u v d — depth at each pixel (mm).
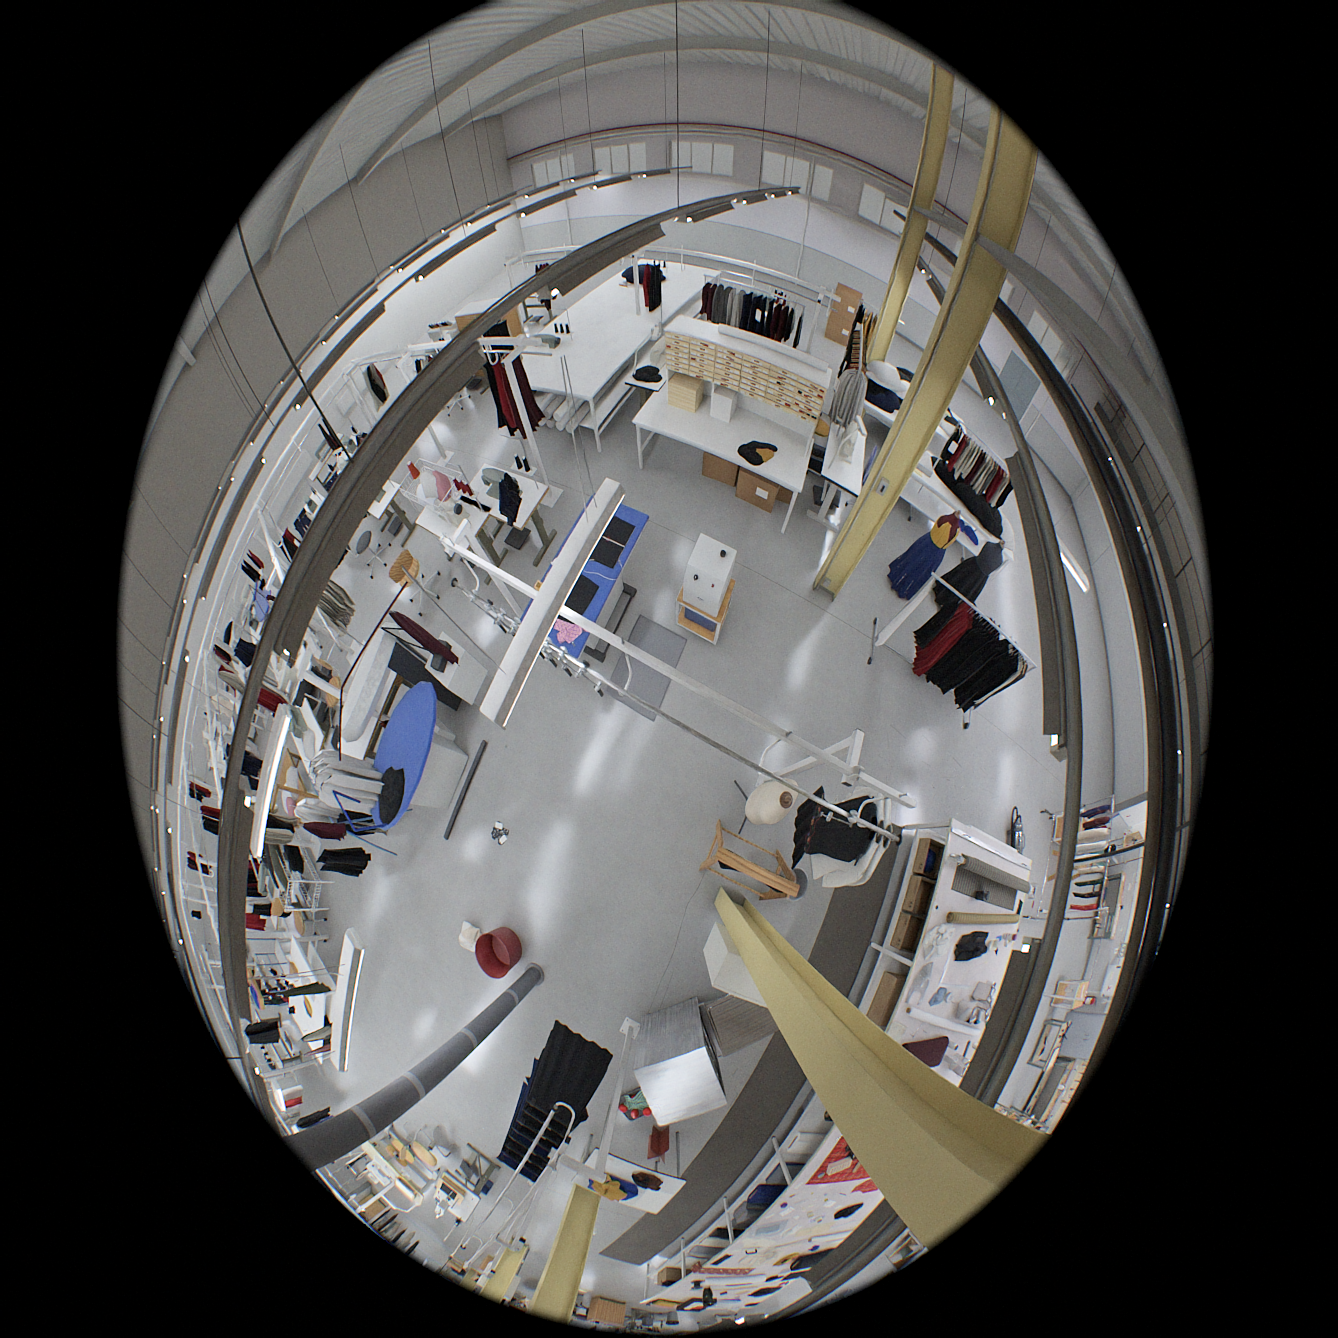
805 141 3686
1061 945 1826
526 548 4346
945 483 3732
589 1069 1702
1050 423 4731
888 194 3824
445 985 2578
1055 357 3214
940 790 3203
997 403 1350
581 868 3131
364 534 4046
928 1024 1636
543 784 3401
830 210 5190
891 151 2609
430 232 5558
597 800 3353
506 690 1490
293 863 2351
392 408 1050
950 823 2297
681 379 3888
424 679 2988
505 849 3170
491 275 9004
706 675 3753
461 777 3404
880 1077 491
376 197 2848
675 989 2716
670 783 3401
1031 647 3747
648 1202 1189
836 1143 1285
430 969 2622
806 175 4681
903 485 2377
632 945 2878
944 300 1159
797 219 5954
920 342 6744
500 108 3257
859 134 2711
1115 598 3202
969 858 1998
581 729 3587
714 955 1898
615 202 7331
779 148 4242
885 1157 195
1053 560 836
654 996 2692
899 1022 1718
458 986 2597
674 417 4049
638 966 2804
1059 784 2909
